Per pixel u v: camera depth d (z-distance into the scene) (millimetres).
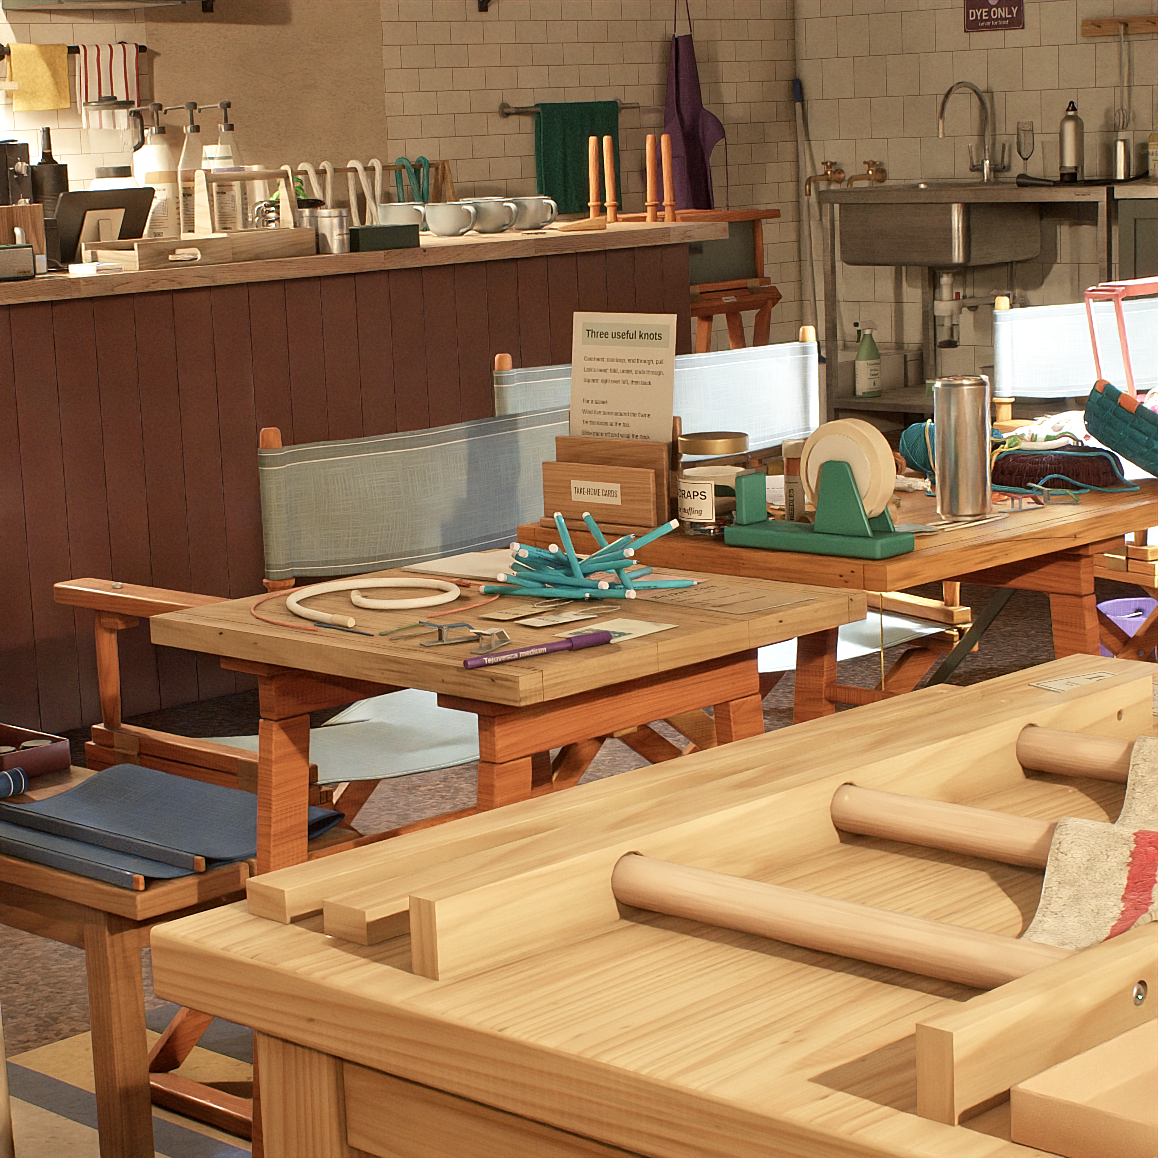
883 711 1682
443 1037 1204
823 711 3184
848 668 5803
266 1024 1295
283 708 2551
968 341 9935
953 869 1394
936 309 9582
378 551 3157
